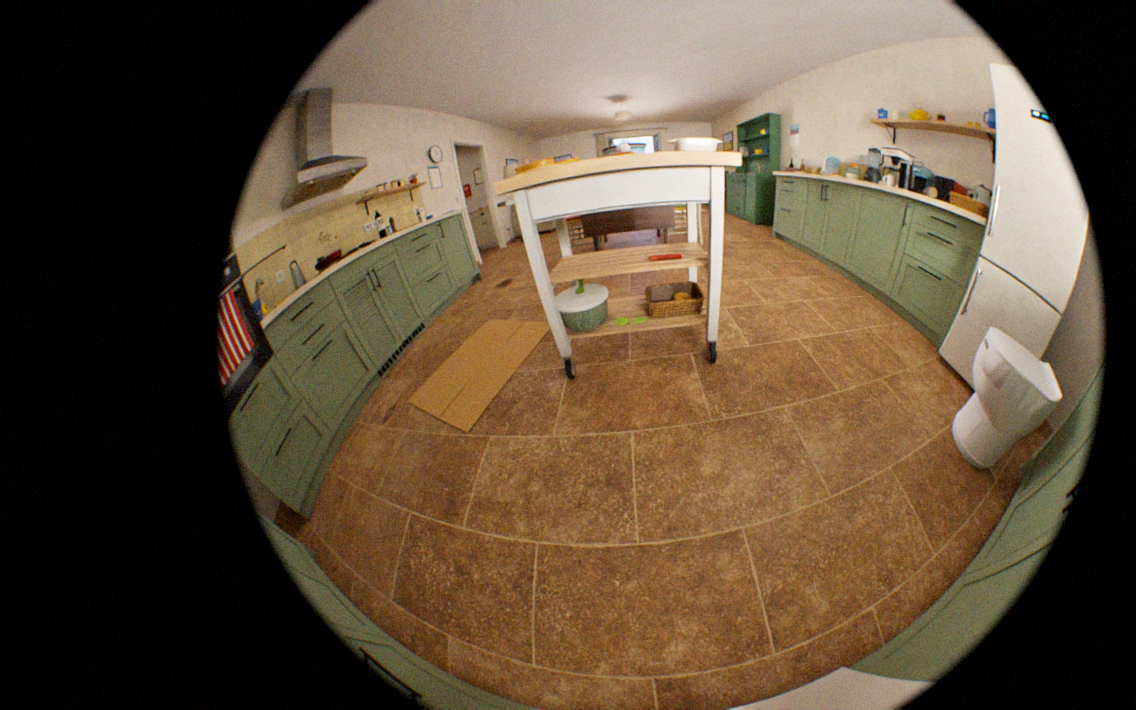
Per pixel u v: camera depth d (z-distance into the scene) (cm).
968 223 62.9
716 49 163.8
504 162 372.0
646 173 70.1
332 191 62.7
